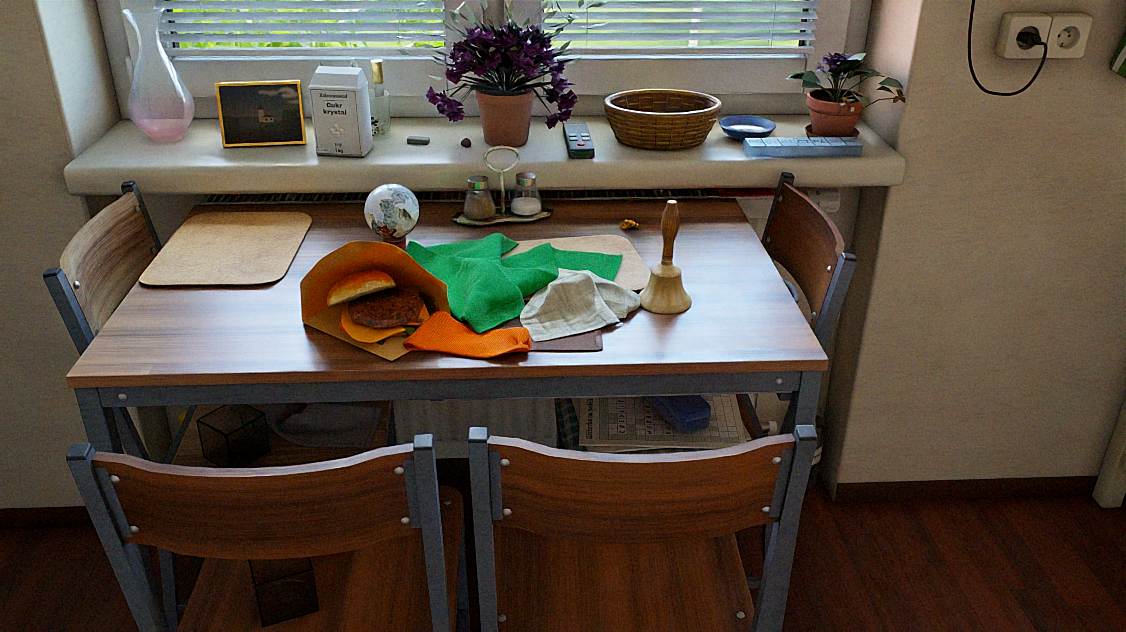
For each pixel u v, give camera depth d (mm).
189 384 1257
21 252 1800
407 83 1907
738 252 1602
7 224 1773
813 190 1909
